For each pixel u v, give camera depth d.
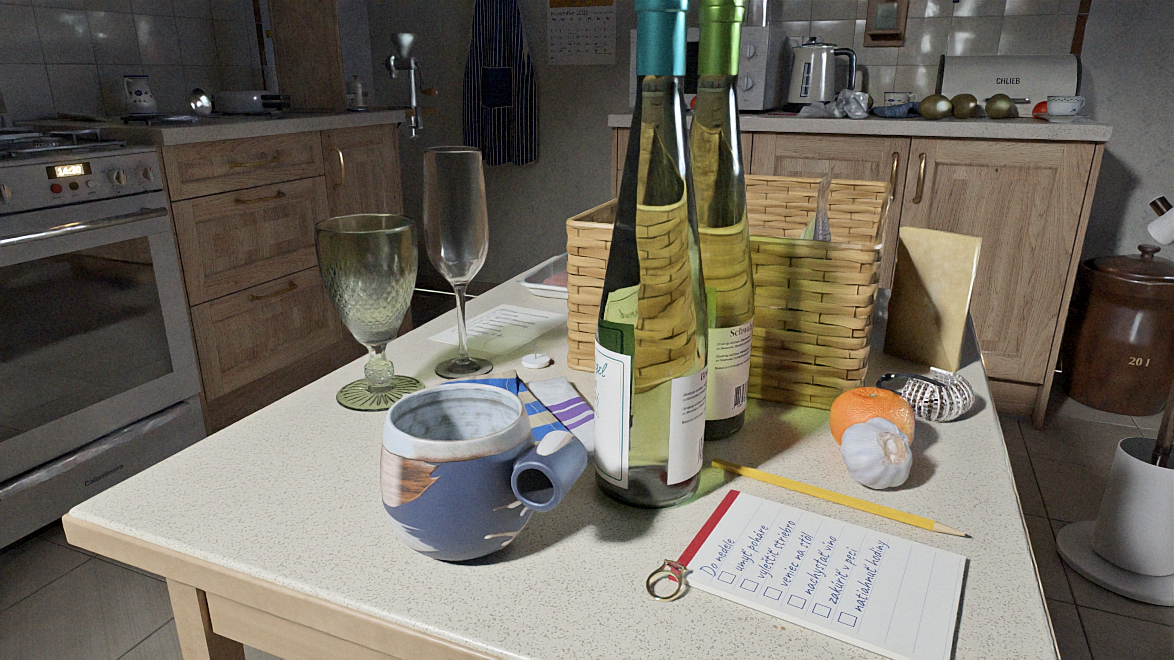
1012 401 2.306
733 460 0.566
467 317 0.895
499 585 0.428
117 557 0.489
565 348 0.795
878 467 0.505
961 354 0.730
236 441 0.595
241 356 2.174
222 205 2.040
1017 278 2.141
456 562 0.448
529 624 0.398
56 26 2.131
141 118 1.909
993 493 0.521
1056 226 2.064
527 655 0.377
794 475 0.545
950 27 2.496
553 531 0.478
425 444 0.410
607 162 3.117
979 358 0.768
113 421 1.798
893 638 0.381
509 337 0.826
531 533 0.476
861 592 0.415
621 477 0.496
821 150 2.243
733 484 0.533
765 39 2.326
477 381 0.658
